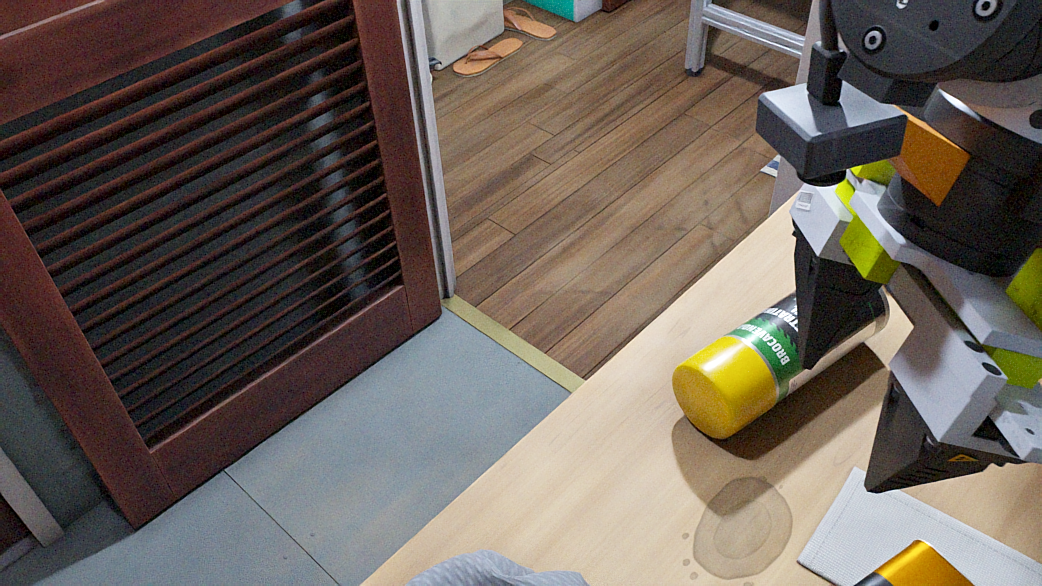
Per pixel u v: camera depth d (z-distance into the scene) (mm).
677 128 2499
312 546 1620
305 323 1890
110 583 1587
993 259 334
